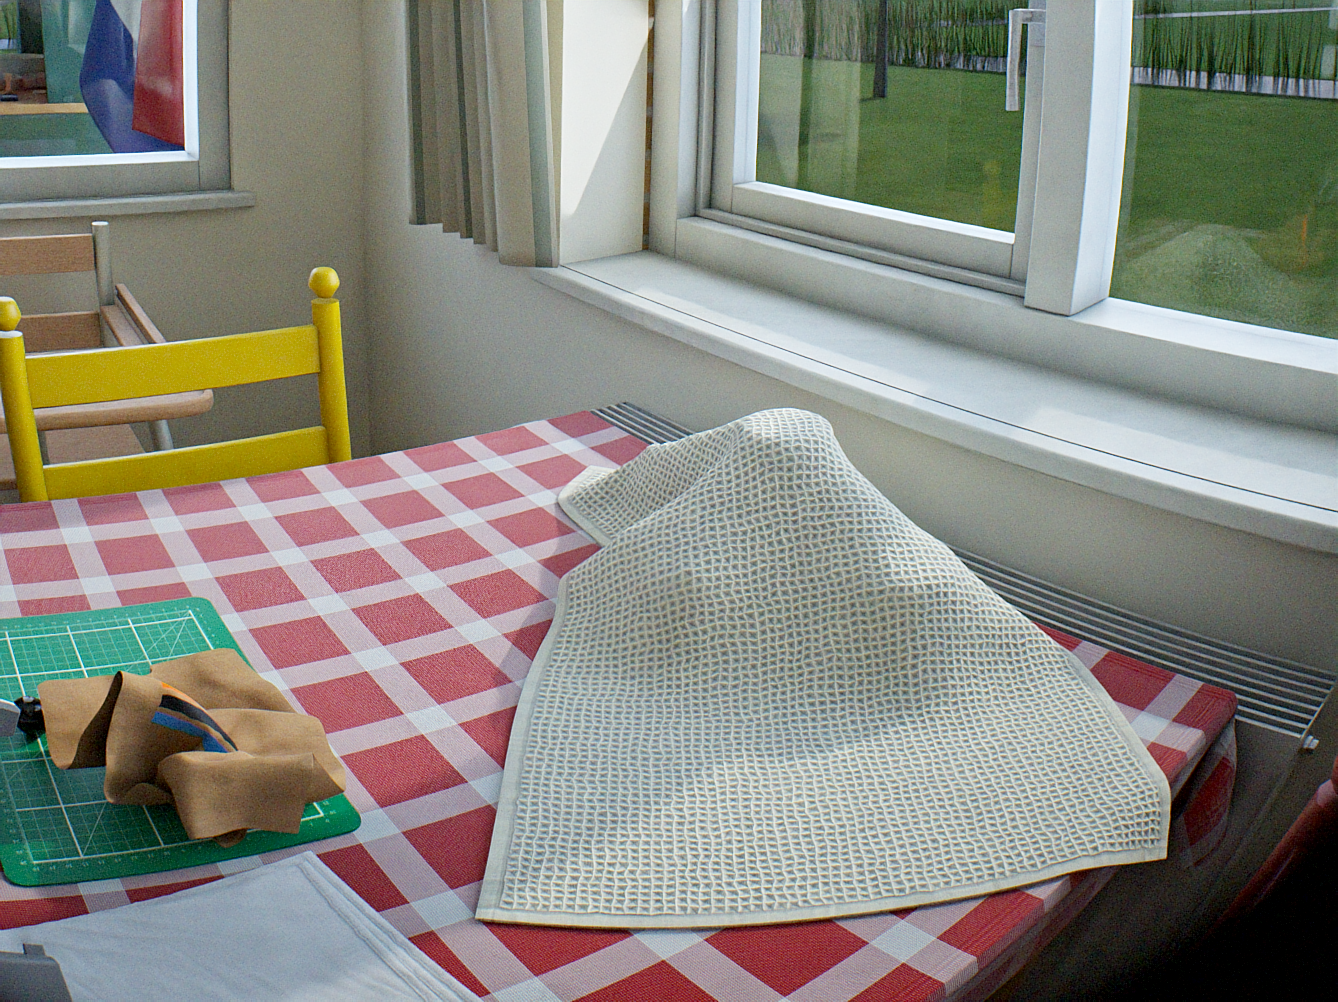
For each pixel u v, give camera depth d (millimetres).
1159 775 415
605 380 1338
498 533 860
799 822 455
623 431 1087
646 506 850
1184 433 739
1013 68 1002
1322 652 510
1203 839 421
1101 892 511
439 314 1726
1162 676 524
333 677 623
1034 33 1039
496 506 913
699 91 1472
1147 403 819
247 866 411
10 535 754
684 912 385
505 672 642
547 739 558
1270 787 425
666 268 1405
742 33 1443
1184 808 445
